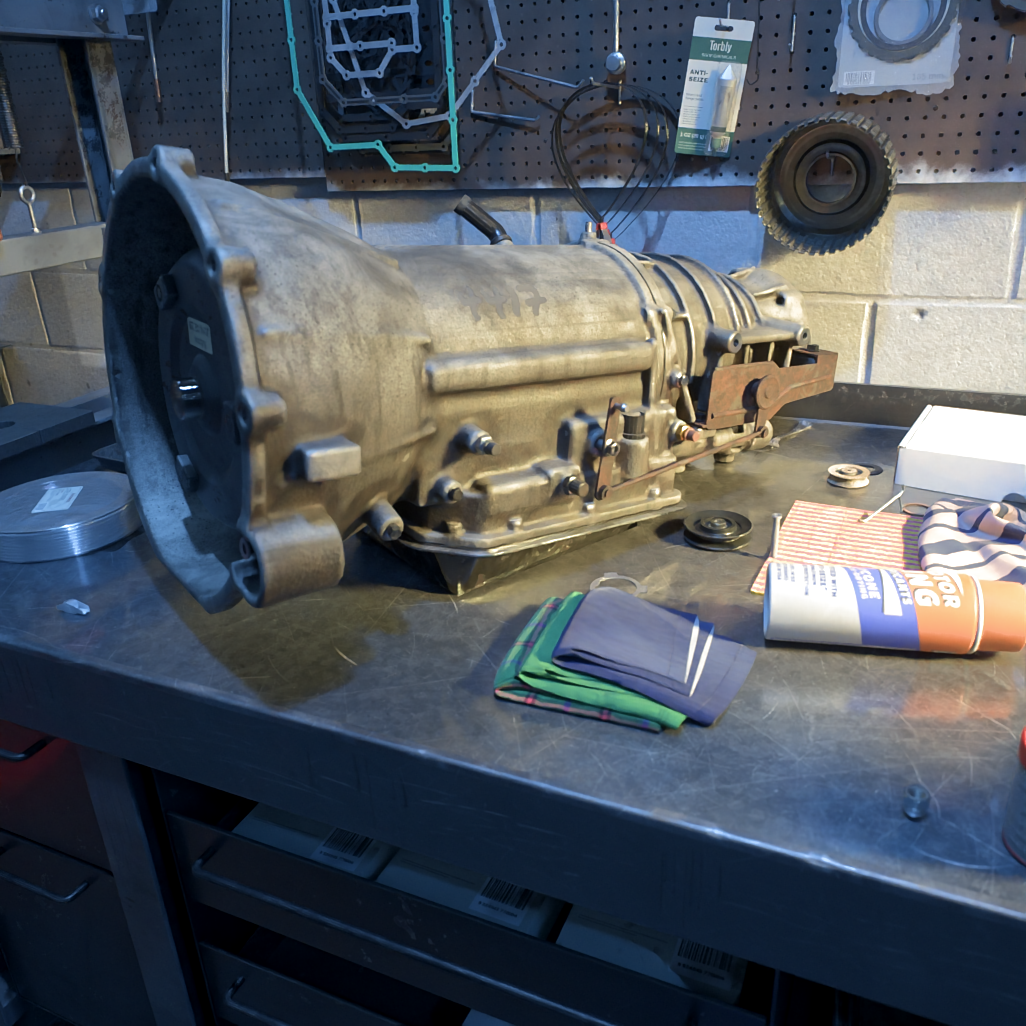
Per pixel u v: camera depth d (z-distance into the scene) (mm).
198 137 1933
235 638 1035
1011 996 666
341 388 852
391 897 994
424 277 1007
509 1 1560
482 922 946
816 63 1405
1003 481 1270
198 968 1362
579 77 1560
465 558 1075
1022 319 1448
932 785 763
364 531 1257
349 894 1025
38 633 1066
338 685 939
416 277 1002
